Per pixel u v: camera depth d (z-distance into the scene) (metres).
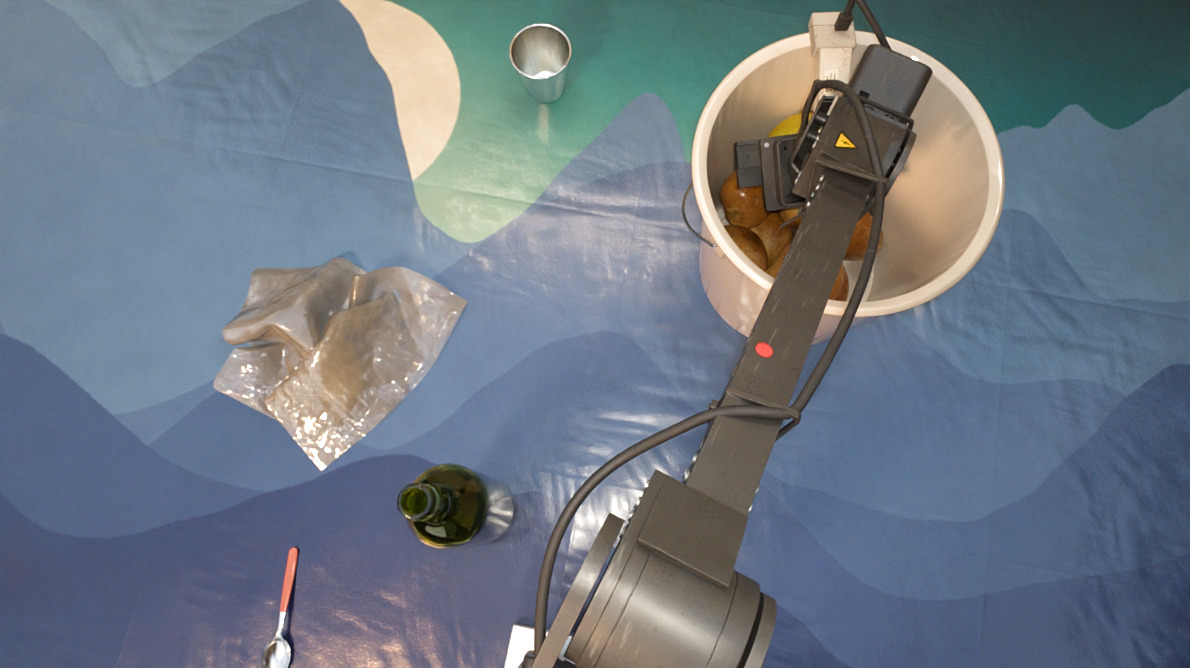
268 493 0.885
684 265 0.945
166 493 0.886
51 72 1.015
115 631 0.851
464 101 1.000
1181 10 1.023
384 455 0.894
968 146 0.719
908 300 0.658
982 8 1.026
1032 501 0.876
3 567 0.868
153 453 0.897
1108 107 0.990
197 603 0.857
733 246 0.673
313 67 1.013
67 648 0.847
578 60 1.013
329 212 0.965
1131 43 1.012
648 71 1.008
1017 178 0.968
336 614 0.853
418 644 0.845
